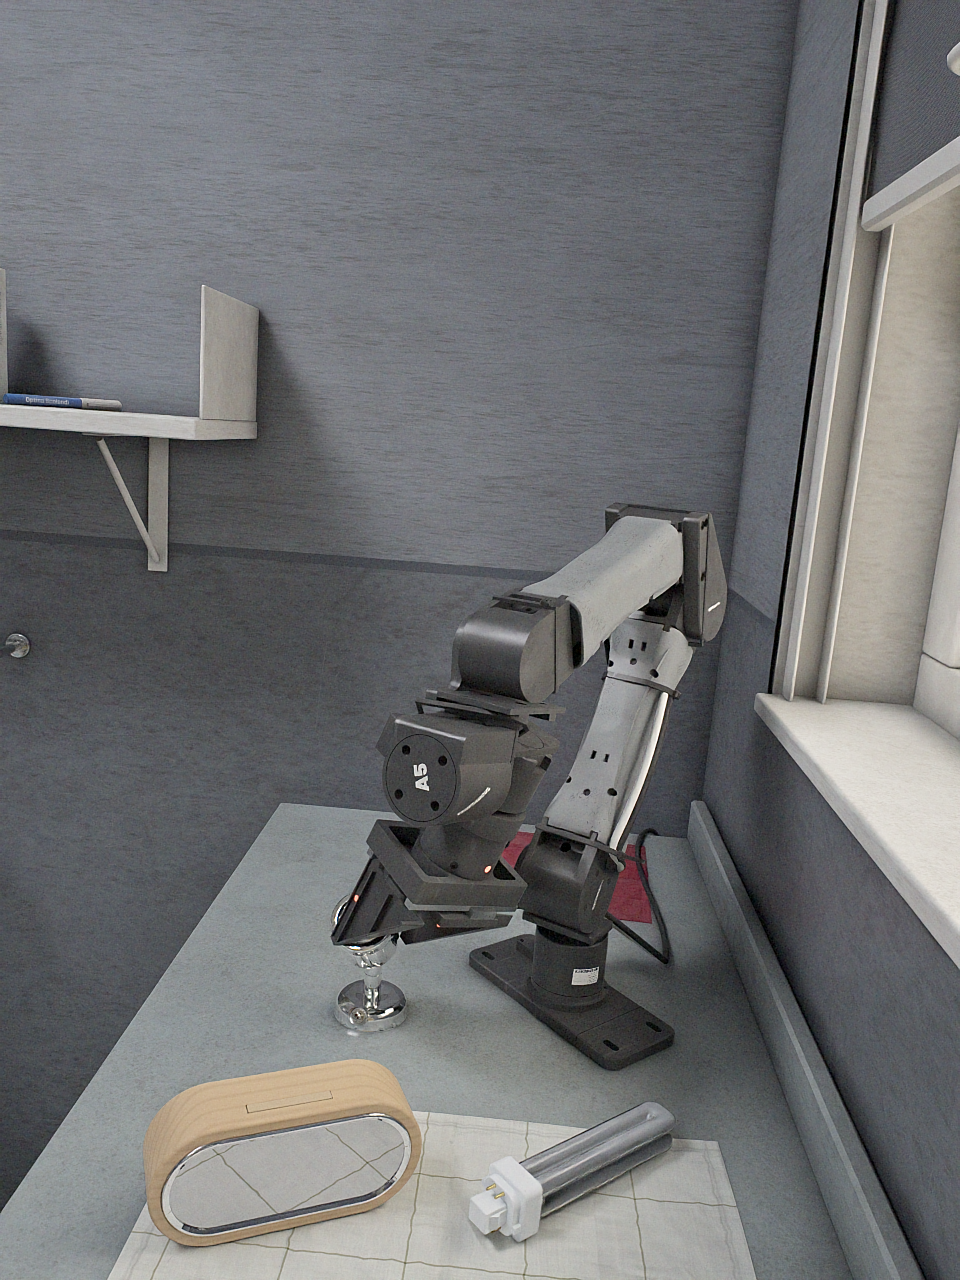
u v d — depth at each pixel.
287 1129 0.582
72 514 1.256
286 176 1.164
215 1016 0.806
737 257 1.153
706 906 1.060
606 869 0.818
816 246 0.946
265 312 1.195
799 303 0.992
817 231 0.947
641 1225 0.622
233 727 1.299
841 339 0.899
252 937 0.932
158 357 1.212
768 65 1.113
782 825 0.903
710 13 1.106
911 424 0.939
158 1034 0.778
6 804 1.338
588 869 0.792
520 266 1.169
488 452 1.212
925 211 0.903
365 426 1.214
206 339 1.016
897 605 0.973
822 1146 0.662
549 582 0.741
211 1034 0.783
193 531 1.251
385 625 1.261
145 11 1.138
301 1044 0.778
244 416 1.170
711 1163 0.680
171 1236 0.571
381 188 1.161
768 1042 0.809
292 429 1.220
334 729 1.291
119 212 1.182
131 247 1.189
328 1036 0.791
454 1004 0.847
